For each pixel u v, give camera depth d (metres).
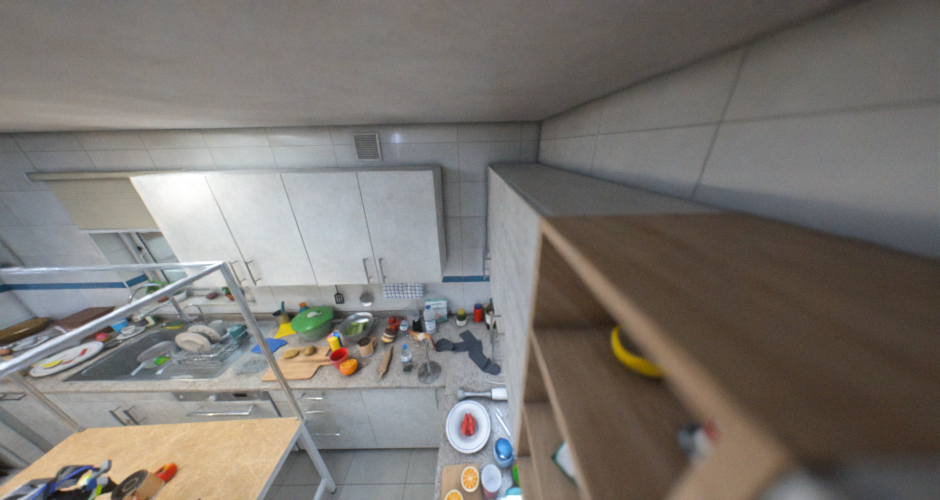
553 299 0.396
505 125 1.351
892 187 0.228
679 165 0.461
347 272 1.369
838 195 0.262
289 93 0.581
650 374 0.313
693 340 0.126
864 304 0.151
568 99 0.734
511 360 0.650
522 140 1.384
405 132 1.366
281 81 0.480
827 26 0.268
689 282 0.178
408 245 1.299
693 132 0.431
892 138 0.228
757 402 0.096
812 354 0.116
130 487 0.825
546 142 1.259
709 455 0.104
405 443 1.646
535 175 0.842
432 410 1.495
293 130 1.360
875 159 0.238
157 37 0.287
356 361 1.427
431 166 1.357
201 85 0.496
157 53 0.333
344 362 1.432
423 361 1.488
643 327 0.142
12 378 1.046
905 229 0.222
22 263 1.711
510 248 0.630
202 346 1.533
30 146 1.393
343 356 1.507
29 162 1.429
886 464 0.077
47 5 0.222
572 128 0.937
